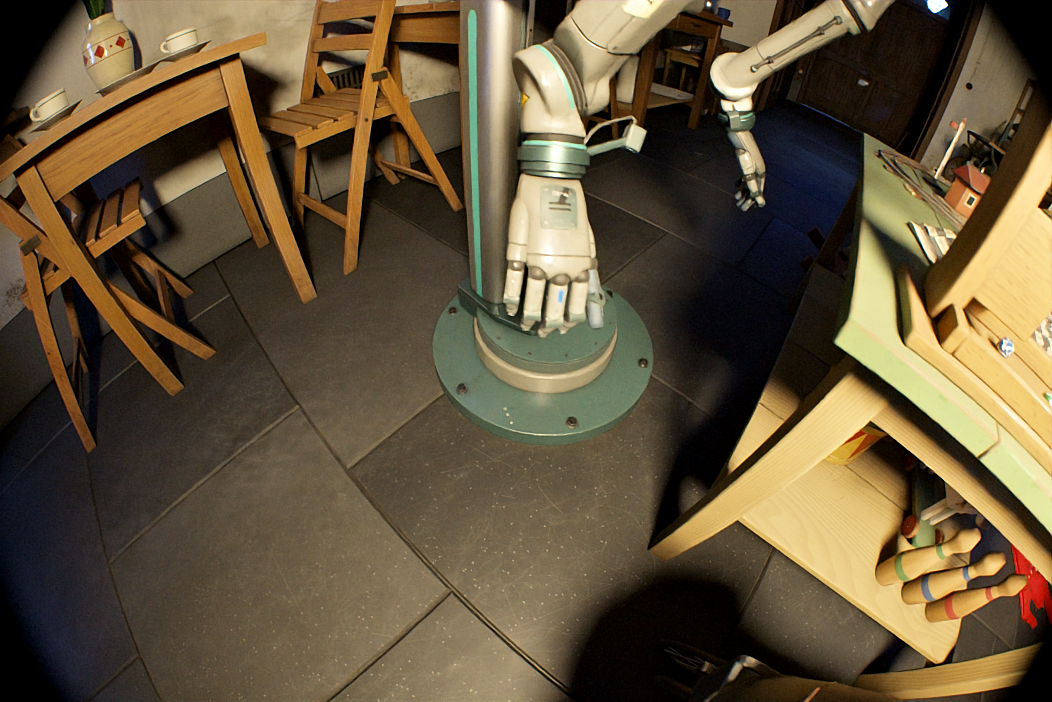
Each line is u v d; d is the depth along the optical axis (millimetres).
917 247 276
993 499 181
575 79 265
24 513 486
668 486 762
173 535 592
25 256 362
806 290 877
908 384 173
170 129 508
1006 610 458
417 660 532
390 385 885
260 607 545
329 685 480
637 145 342
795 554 466
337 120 843
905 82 3349
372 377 896
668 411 880
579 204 331
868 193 351
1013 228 107
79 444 665
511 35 438
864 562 446
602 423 797
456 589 619
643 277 1192
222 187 1068
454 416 845
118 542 544
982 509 192
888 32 3042
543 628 583
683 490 757
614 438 830
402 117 968
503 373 829
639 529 704
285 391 853
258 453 744
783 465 342
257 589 565
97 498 591
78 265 463
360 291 1088
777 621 575
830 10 298
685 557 667
